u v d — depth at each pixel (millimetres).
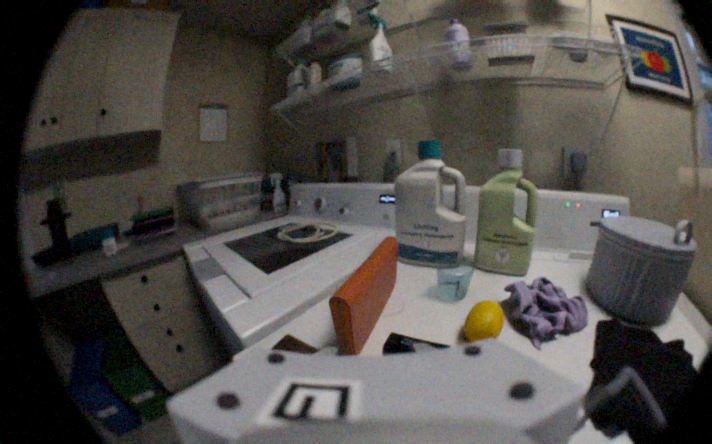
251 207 1102
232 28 1005
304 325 277
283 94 1289
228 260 485
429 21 691
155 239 589
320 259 515
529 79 558
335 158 1050
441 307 312
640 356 67
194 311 666
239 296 334
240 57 1172
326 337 255
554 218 448
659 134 270
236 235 709
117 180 584
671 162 249
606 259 207
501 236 373
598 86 403
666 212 290
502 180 365
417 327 271
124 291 383
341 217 847
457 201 437
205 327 701
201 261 461
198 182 695
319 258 521
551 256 420
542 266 384
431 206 427
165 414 335
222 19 858
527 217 360
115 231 523
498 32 445
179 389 499
